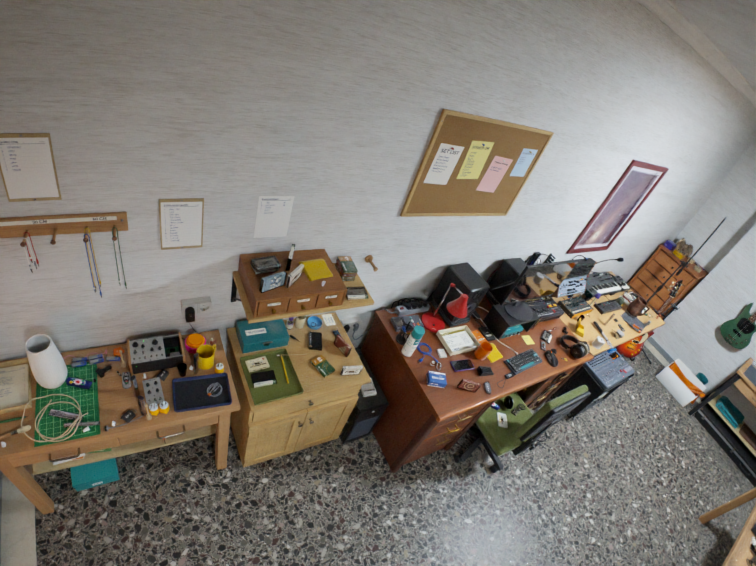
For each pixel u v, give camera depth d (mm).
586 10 1566
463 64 1518
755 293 3562
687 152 2991
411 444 2228
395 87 1465
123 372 1609
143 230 1406
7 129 968
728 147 3352
